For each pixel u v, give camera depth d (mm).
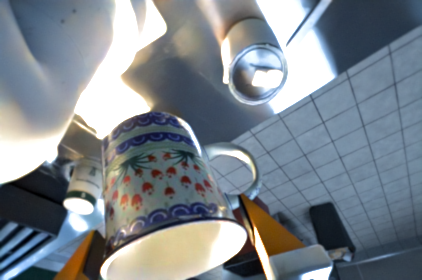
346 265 3275
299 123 1497
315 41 320
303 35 309
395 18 299
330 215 2145
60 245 818
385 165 1840
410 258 2858
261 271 2020
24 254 687
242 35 257
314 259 96
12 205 527
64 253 3045
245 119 420
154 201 126
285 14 294
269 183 1984
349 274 3200
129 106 393
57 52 151
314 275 97
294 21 301
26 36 141
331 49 329
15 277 2535
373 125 1523
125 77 353
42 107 130
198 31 307
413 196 2205
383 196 2190
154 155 147
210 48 324
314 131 1551
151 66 342
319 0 283
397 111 1441
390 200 2247
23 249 641
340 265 3316
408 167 1867
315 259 96
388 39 319
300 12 293
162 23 294
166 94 378
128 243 114
